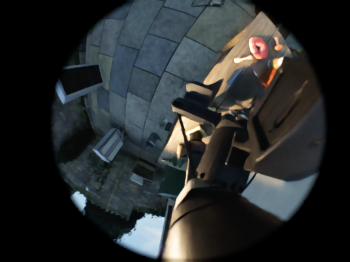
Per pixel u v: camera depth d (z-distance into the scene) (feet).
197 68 3.142
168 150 1.924
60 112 2.123
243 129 0.223
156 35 2.199
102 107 4.692
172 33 2.171
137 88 3.819
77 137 3.981
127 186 6.006
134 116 4.933
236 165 0.178
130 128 5.642
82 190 2.607
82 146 4.530
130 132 5.910
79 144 4.088
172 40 2.393
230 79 0.765
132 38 2.135
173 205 3.074
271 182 0.810
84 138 4.574
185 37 2.289
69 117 3.146
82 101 3.932
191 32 2.124
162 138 5.812
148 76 3.444
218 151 0.224
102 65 2.751
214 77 0.964
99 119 5.574
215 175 0.187
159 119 4.896
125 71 3.197
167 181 2.427
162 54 2.797
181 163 2.071
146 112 4.676
